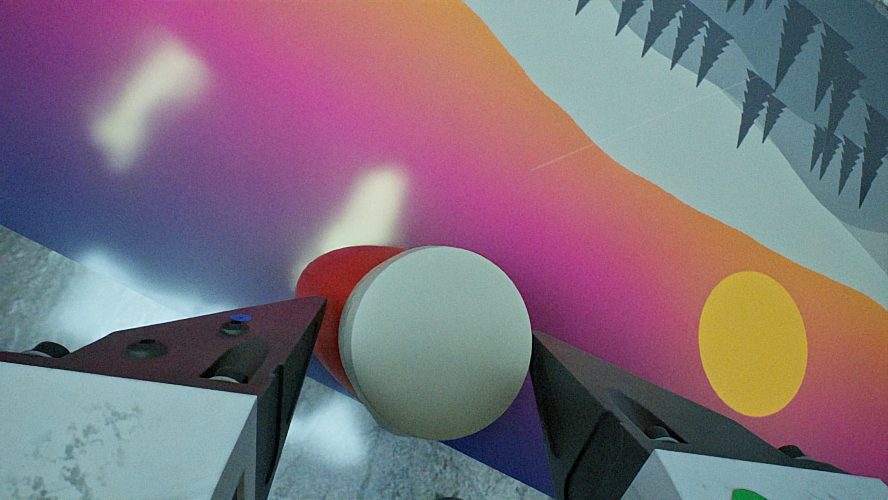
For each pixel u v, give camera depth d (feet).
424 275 0.374
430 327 0.370
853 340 1.340
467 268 0.386
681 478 0.213
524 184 1.088
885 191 1.467
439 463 0.949
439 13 1.080
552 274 1.079
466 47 1.089
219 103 0.911
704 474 0.218
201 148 0.890
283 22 0.969
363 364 0.351
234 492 0.194
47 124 0.821
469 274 0.386
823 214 1.370
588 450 0.293
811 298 1.312
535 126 1.117
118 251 0.828
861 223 1.414
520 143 1.099
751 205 1.291
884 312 1.393
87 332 0.801
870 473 1.292
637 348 1.121
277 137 0.935
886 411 1.342
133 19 0.884
